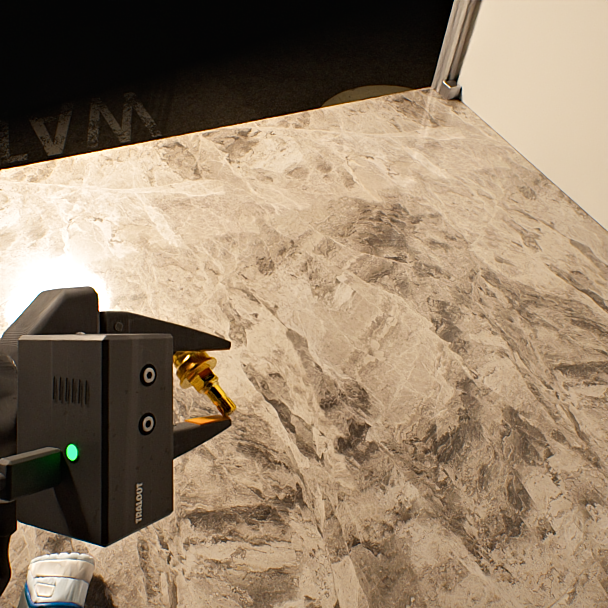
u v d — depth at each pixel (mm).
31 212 741
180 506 486
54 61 2743
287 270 688
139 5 3247
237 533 473
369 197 793
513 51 833
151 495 163
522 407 568
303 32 3086
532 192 816
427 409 562
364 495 500
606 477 521
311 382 579
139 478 158
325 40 3028
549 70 778
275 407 557
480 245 733
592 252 732
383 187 810
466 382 586
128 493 154
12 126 2340
